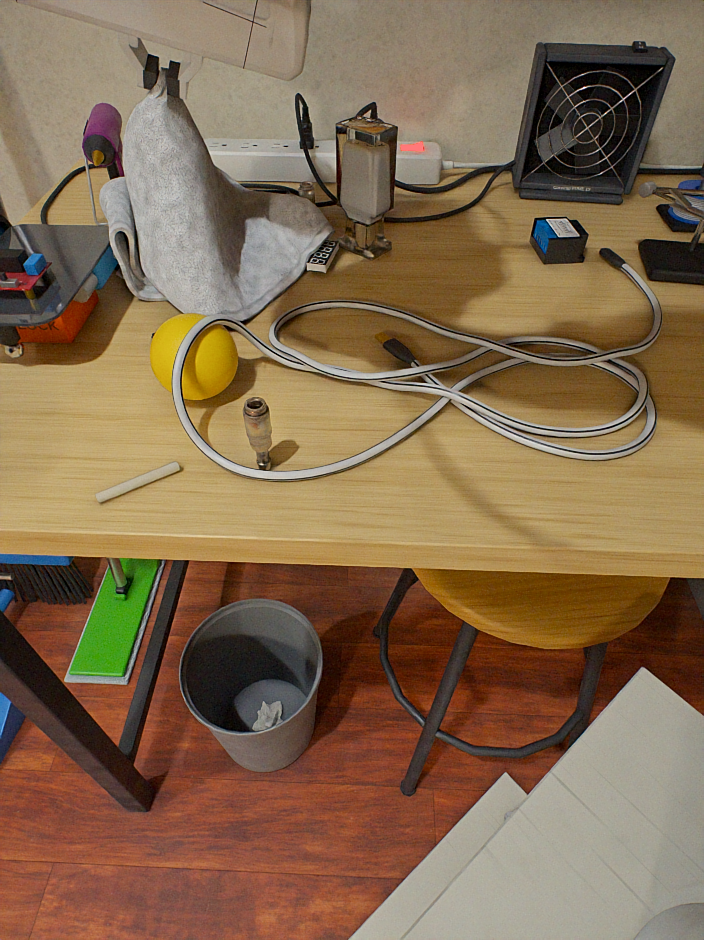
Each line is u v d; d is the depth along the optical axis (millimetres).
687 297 551
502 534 361
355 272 581
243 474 388
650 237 635
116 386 458
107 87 741
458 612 626
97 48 711
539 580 634
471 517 370
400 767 995
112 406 442
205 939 838
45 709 629
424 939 381
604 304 542
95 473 395
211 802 957
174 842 919
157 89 445
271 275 558
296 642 972
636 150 660
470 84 723
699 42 683
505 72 712
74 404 443
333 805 955
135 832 928
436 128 760
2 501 378
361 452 399
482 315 529
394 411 439
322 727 1039
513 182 703
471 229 647
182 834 926
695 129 749
